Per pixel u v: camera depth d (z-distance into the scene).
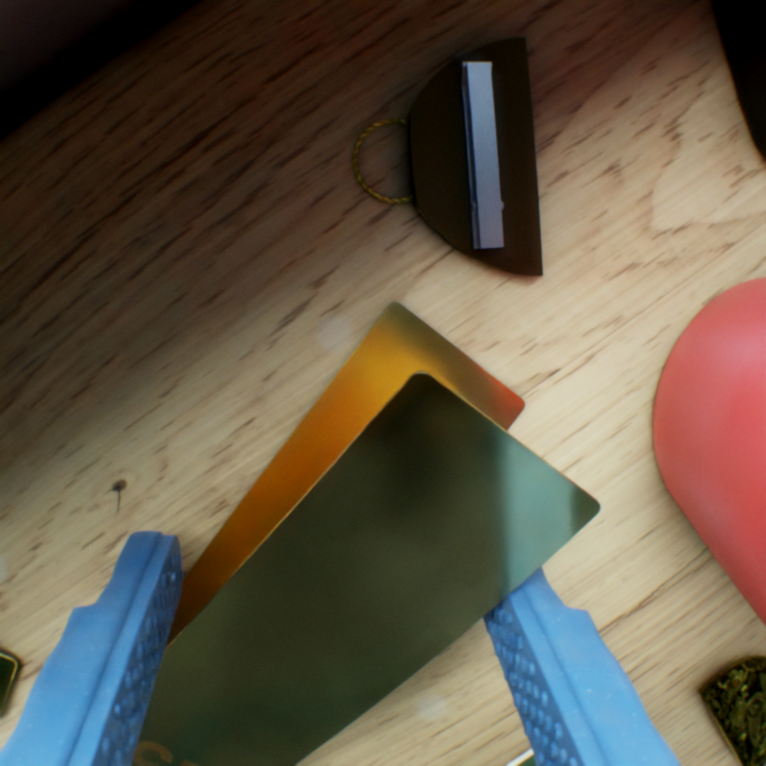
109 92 0.156
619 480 0.193
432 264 0.175
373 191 0.169
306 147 0.166
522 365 0.183
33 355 0.164
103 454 0.171
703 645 0.210
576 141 0.175
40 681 0.099
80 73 0.179
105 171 0.159
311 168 0.167
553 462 0.189
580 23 0.170
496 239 0.167
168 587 0.145
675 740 0.216
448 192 0.168
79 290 0.163
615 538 0.196
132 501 0.174
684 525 0.200
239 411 0.174
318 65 0.163
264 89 0.162
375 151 0.169
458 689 0.197
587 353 0.185
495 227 0.166
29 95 0.168
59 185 0.158
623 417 0.190
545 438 0.188
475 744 0.202
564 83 0.172
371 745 0.197
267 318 0.172
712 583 0.205
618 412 0.190
